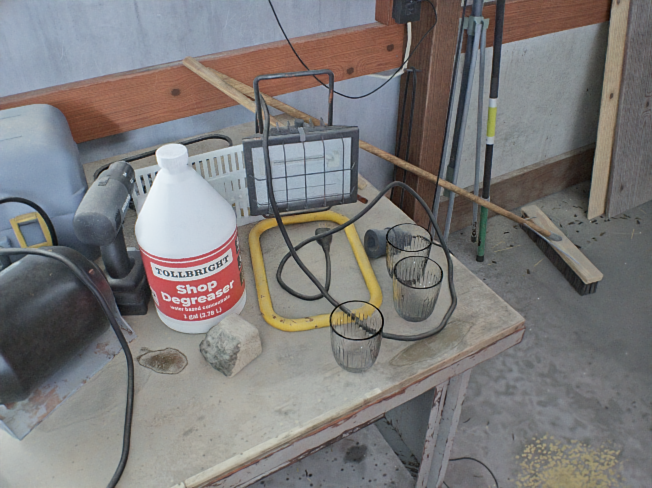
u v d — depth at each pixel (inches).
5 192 35.41
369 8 62.14
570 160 96.60
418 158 69.77
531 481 57.74
